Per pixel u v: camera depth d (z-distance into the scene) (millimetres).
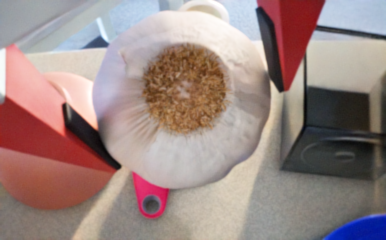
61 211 265
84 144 104
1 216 264
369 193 261
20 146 89
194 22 109
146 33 106
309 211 257
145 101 101
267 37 97
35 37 519
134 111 100
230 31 112
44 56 333
